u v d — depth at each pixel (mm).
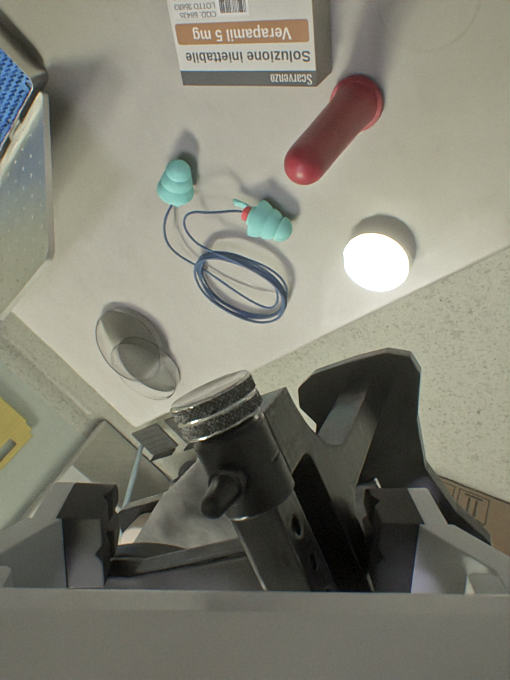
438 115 371
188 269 554
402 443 206
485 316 1502
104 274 613
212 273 544
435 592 123
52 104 500
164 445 2339
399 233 434
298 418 131
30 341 2559
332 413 180
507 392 1623
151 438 2348
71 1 431
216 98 430
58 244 614
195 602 89
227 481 103
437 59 351
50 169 447
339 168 423
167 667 77
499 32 329
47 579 123
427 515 128
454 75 353
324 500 132
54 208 582
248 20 354
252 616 86
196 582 123
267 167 448
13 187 520
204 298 570
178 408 107
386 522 126
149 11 410
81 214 570
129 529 244
